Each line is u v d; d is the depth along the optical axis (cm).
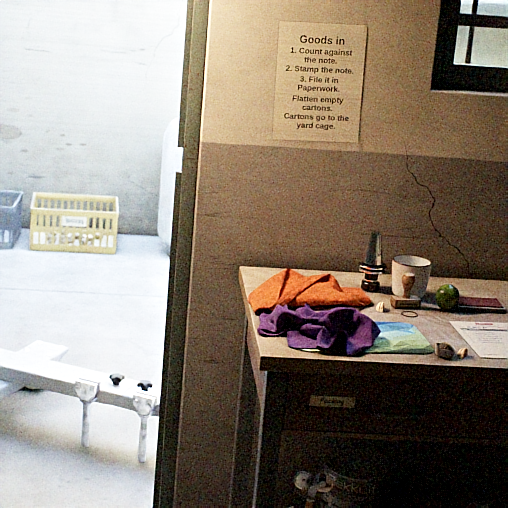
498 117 299.8
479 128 300.2
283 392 252.8
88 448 398.8
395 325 269.7
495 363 253.7
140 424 386.0
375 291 292.1
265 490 258.3
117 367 464.5
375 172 301.1
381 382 253.8
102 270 573.4
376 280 291.2
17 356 413.3
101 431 411.4
